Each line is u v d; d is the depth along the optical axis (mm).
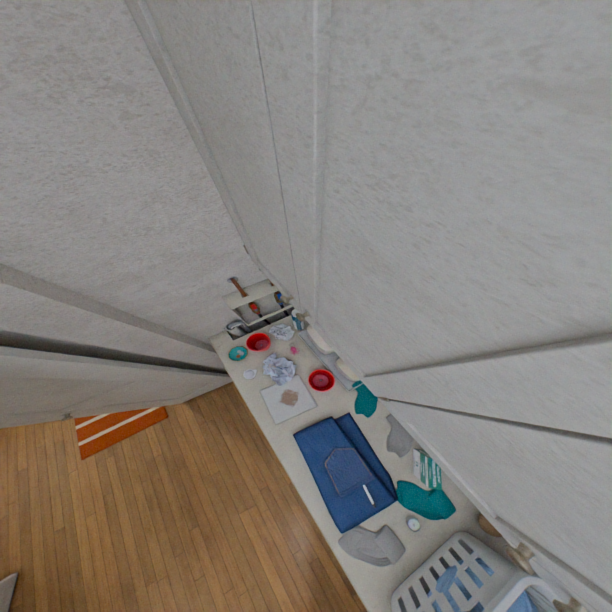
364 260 185
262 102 150
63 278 463
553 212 73
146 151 347
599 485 122
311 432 812
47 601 1161
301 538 1281
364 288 217
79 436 1577
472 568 559
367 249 172
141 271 543
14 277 389
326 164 148
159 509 1358
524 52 58
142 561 1237
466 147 81
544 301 93
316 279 310
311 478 766
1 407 615
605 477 115
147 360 910
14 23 215
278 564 1225
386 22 77
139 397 1100
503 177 78
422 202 109
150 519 1333
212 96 221
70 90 264
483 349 139
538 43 56
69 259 435
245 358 1010
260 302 1000
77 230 398
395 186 116
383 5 75
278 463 1481
